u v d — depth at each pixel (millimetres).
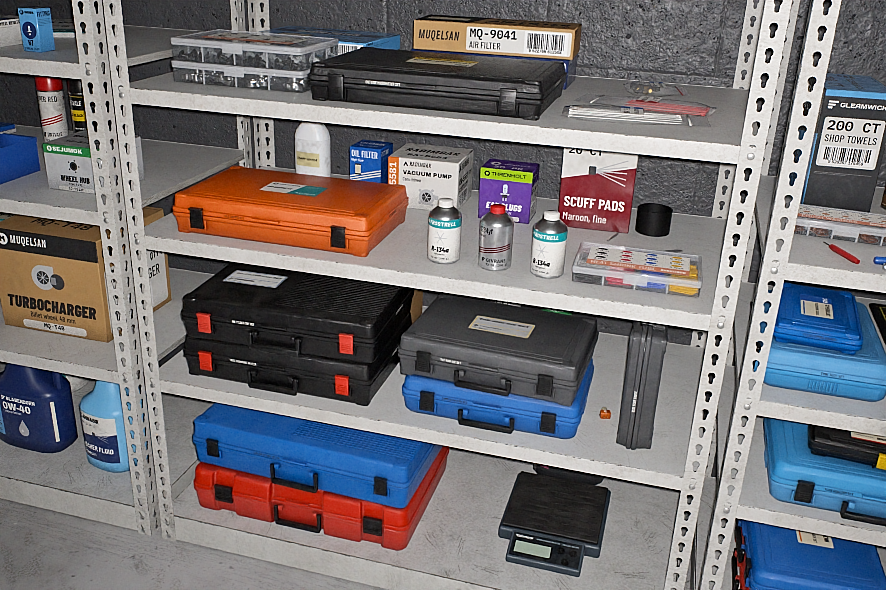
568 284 1648
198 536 2095
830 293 1742
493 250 1678
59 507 2195
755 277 2172
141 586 1975
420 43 1898
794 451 1676
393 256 1753
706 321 1544
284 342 1860
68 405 2311
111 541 2112
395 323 1957
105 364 2006
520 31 1837
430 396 1808
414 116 1555
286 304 1866
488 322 1865
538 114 1539
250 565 2052
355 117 1587
